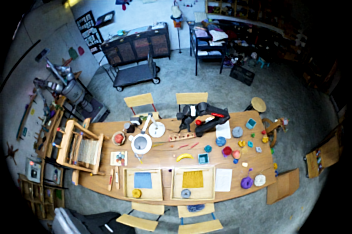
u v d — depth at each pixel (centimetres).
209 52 230.1
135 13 235.9
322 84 165.3
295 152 122.4
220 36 171.9
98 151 94.7
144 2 204.2
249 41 264.5
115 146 111.8
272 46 253.1
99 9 196.5
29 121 96.1
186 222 106.1
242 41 260.5
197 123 110.1
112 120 221.9
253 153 88.7
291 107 177.6
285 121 92.3
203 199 69.9
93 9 189.2
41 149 100.6
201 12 235.7
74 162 76.6
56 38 148.0
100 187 85.1
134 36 243.3
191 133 111.3
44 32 97.9
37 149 100.5
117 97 258.4
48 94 157.7
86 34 248.6
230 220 95.1
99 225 61.5
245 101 207.5
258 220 78.5
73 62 238.4
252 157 86.8
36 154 99.1
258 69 260.7
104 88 288.4
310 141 116.9
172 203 75.5
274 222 60.5
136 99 142.3
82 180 88.2
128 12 229.4
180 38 317.5
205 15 236.4
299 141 130.2
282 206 74.3
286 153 129.4
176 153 101.9
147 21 263.0
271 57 219.4
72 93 145.9
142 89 260.7
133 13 234.9
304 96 184.2
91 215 74.2
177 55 328.2
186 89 243.3
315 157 70.6
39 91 99.8
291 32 197.7
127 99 140.8
